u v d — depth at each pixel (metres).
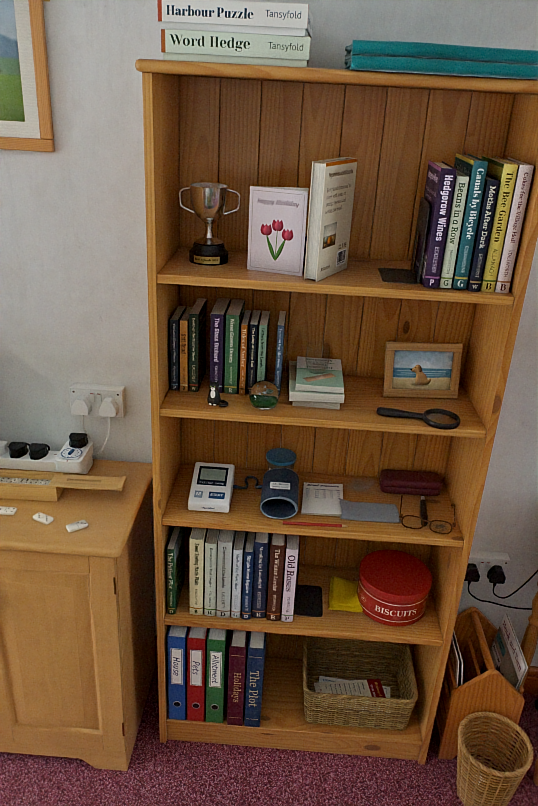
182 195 1.595
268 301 1.691
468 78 1.204
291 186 1.573
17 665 1.743
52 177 1.625
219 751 1.961
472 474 1.599
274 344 1.737
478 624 2.002
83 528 1.618
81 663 1.728
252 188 1.403
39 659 1.728
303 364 1.665
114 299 1.744
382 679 2.112
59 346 1.808
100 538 1.587
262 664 1.837
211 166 1.564
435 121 1.498
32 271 1.725
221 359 1.585
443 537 1.640
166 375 1.587
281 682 2.090
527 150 1.361
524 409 1.809
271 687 2.070
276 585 1.747
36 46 1.491
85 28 1.488
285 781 1.887
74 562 1.590
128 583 1.746
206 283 1.401
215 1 1.192
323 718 1.939
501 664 1.995
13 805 1.787
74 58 1.515
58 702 1.789
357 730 1.946
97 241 1.684
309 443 1.852
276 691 2.058
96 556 1.557
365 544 1.981
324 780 1.895
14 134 1.580
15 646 1.716
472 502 1.583
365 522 1.681
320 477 1.866
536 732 2.074
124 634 1.740
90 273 1.719
